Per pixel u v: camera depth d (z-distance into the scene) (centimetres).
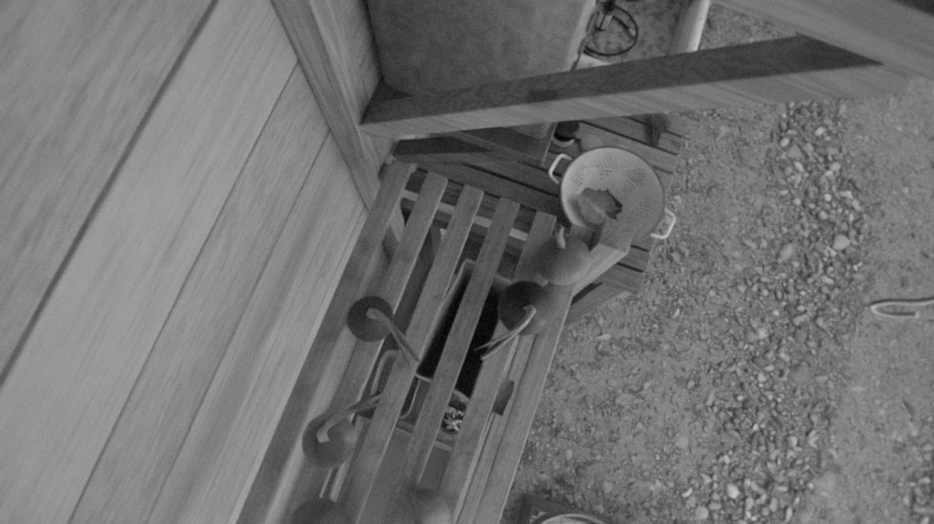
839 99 236.3
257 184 54.8
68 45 28.3
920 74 29.3
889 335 210.4
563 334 203.8
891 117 234.4
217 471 71.9
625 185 126.9
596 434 197.0
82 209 33.5
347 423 67.9
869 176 226.2
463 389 137.6
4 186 27.6
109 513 48.6
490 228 78.8
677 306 209.9
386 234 111.3
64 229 32.6
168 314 47.5
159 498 57.5
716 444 198.7
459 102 53.9
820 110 235.3
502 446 71.7
